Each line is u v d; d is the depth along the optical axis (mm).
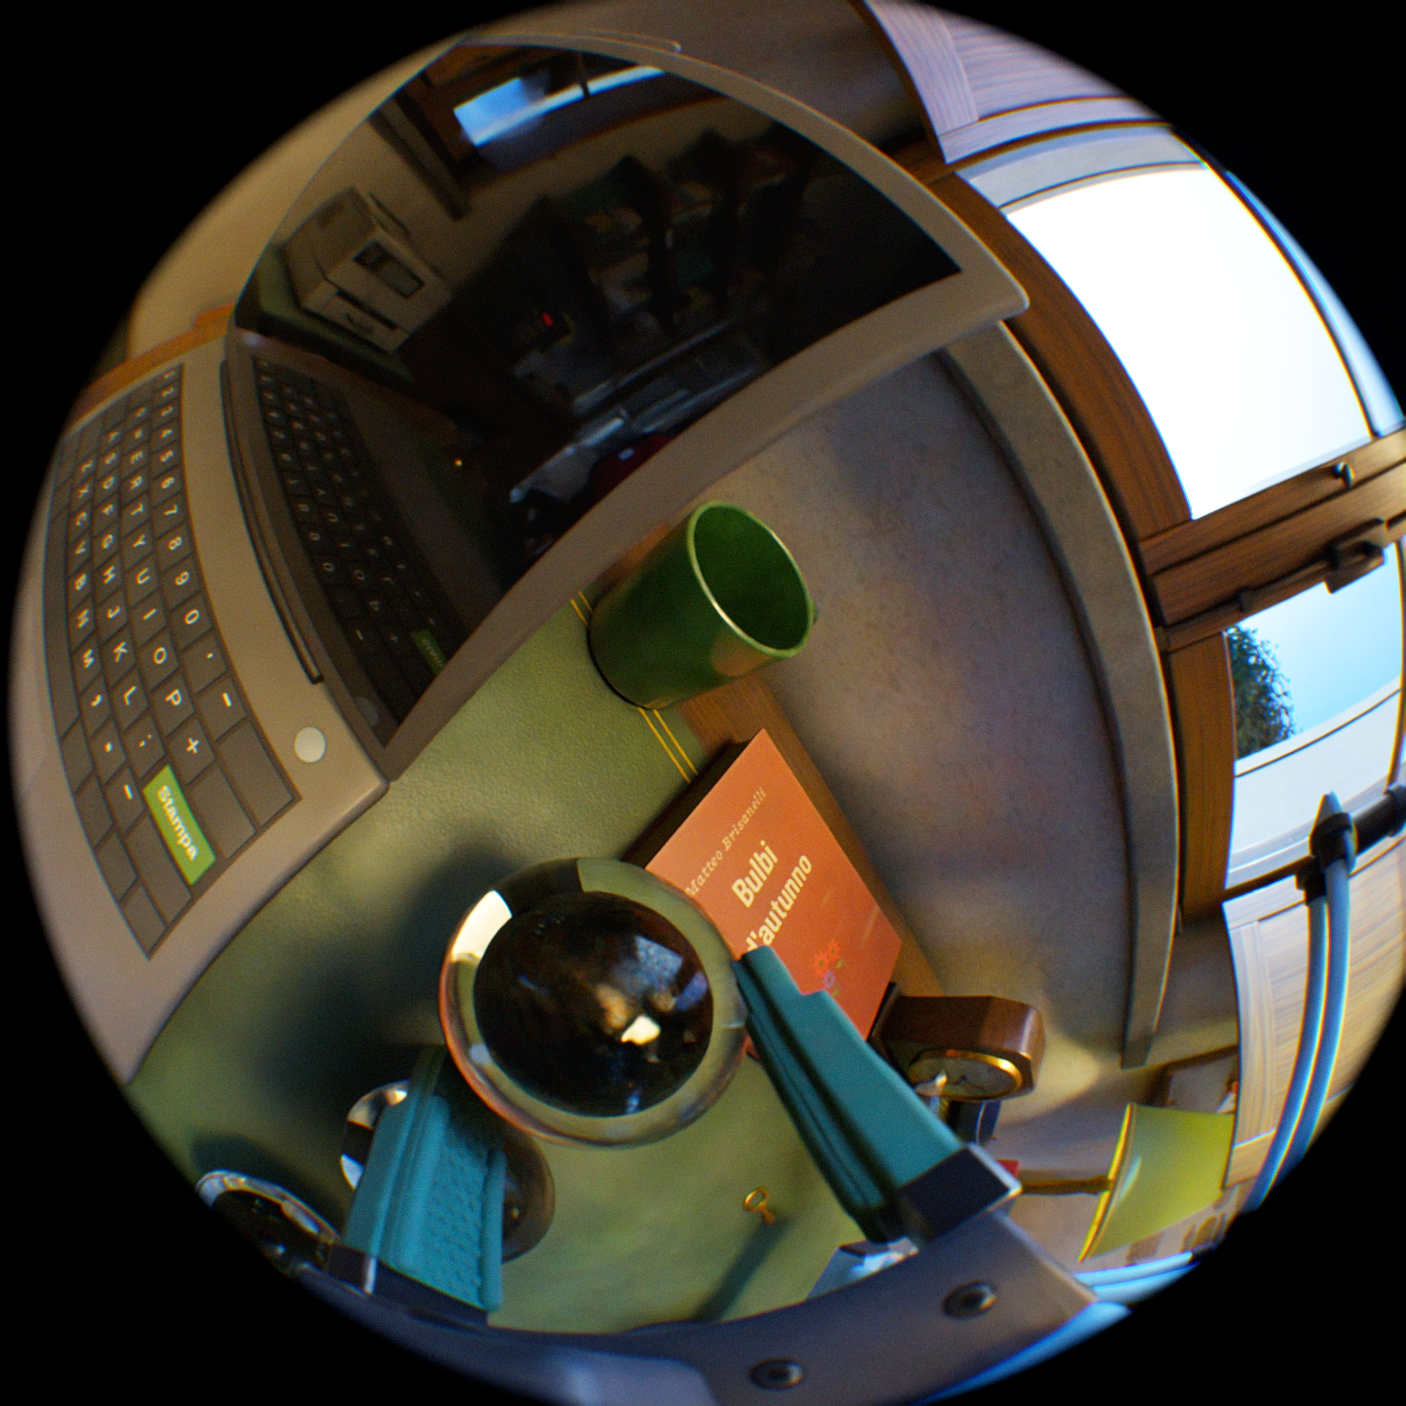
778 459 267
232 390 76
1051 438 158
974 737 289
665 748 255
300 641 112
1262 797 399
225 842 77
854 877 295
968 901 358
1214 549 221
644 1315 75
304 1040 79
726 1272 125
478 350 64
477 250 52
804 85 92
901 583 268
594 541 77
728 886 217
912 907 397
